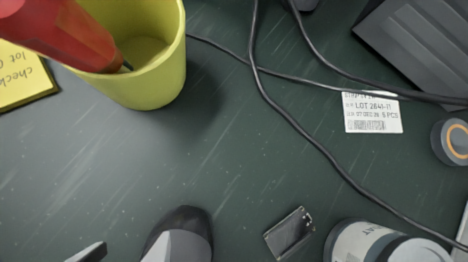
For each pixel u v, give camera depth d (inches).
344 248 8.08
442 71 9.98
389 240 7.09
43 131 7.56
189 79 9.12
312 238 9.08
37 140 7.47
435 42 9.18
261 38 10.28
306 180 9.49
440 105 12.15
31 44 3.19
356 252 7.55
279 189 9.14
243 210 8.65
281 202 9.06
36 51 3.35
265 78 9.94
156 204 7.97
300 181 9.42
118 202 7.70
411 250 6.81
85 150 7.76
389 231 7.71
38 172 7.31
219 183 8.63
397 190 10.47
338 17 11.61
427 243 6.85
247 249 8.41
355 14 11.93
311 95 10.33
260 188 8.97
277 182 9.18
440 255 6.89
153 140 8.35
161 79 6.16
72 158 7.62
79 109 7.95
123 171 7.92
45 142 7.52
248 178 8.93
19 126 7.43
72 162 7.60
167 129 8.55
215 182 8.60
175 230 6.90
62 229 7.18
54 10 2.99
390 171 10.58
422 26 8.99
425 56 9.89
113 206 7.64
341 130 10.36
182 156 8.49
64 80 8.01
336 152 10.08
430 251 6.96
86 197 7.50
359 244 7.67
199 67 9.32
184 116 8.79
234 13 10.19
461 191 11.37
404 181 10.66
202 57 9.43
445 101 6.92
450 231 10.74
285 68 10.28
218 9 10.04
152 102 7.55
